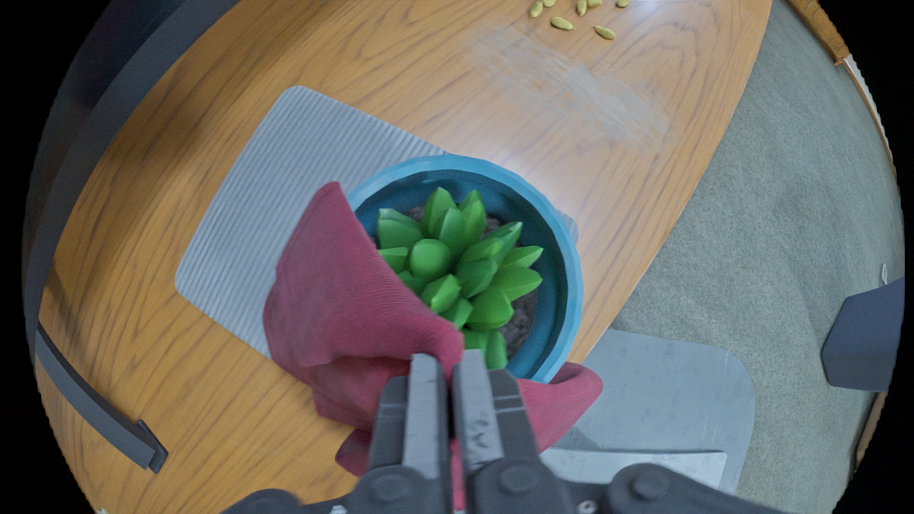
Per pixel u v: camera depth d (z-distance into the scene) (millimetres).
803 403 809
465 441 63
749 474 770
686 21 272
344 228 121
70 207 131
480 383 79
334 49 240
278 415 205
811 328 843
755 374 809
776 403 803
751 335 822
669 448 475
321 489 200
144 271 209
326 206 136
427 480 54
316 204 142
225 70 233
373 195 148
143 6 99
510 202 163
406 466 57
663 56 261
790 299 847
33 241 99
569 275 147
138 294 206
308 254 133
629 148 244
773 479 771
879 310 604
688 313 815
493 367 136
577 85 249
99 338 198
